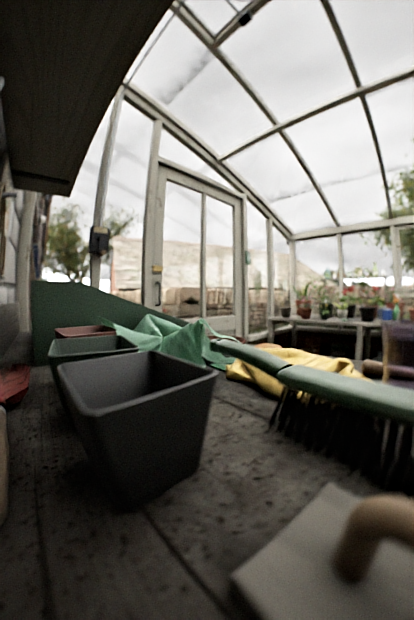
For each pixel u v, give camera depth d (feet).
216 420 0.715
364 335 6.396
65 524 0.259
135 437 0.312
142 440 0.324
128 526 0.284
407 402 0.349
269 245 7.390
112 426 0.280
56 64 0.634
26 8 0.371
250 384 1.051
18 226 2.468
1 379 0.798
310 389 0.537
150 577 0.197
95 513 0.299
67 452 0.464
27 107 0.827
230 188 5.865
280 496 0.369
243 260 6.337
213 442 0.585
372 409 0.393
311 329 7.838
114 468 0.285
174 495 0.377
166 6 0.482
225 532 0.288
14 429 0.500
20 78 0.641
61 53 0.589
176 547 0.254
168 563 0.224
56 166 1.482
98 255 3.205
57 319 1.214
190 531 0.288
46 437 0.505
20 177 1.504
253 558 0.209
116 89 0.869
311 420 0.539
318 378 0.550
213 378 0.446
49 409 0.667
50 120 0.978
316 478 0.407
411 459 0.367
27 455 0.410
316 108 3.239
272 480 0.420
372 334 6.201
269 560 0.203
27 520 0.241
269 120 3.902
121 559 0.219
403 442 0.335
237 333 6.234
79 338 0.790
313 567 0.183
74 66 0.672
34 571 0.164
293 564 0.192
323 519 0.261
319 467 0.444
